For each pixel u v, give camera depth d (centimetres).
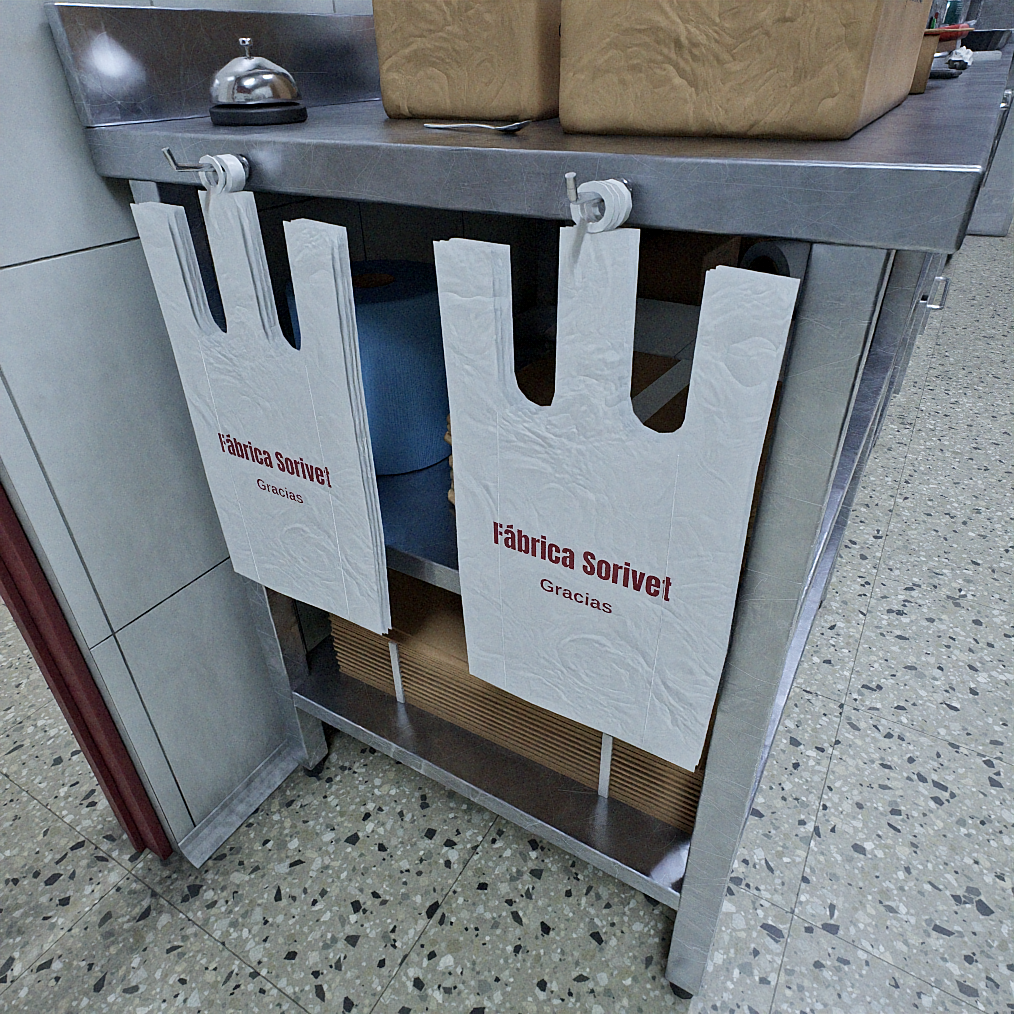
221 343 63.1
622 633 53.9
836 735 115.3
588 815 82.4
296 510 69.1
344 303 54.6
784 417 44.3
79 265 67.5
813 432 43.8
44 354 66.9
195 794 99.1
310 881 97.1
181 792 96.8
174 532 84.6
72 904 95.6
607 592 52.7
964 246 378.6
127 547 79.7
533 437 49.4
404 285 79.0
